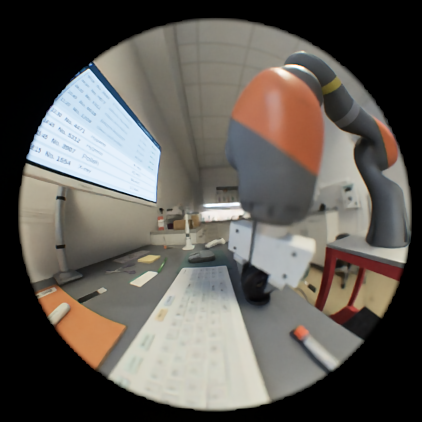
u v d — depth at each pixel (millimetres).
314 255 993
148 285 185
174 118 901
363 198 439
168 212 1082
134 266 280
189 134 1439
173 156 1355
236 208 3168
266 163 73
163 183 1041
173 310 112
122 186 195
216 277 214
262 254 118
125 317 78
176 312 106
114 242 366
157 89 469
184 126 1064
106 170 142
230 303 129
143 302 126
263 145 69
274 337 58
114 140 144
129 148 201
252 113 63
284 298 120
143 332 60
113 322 55
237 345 54
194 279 211
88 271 157
